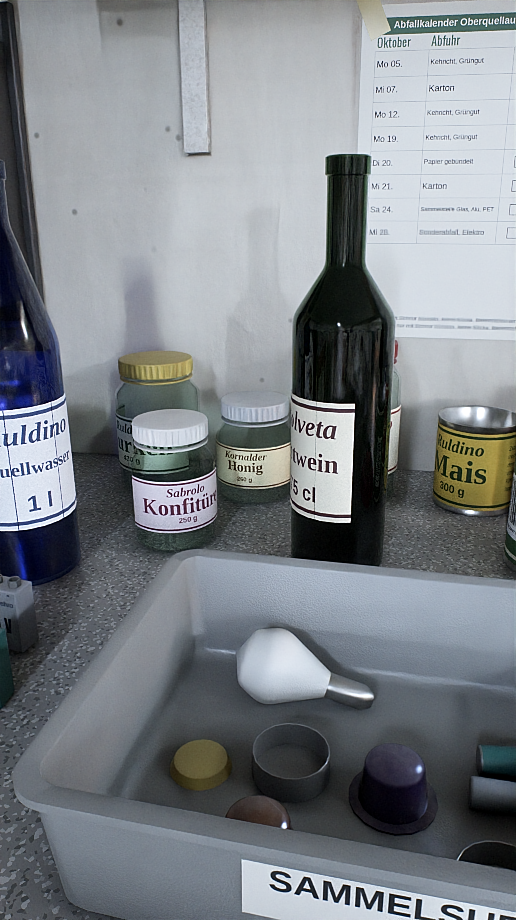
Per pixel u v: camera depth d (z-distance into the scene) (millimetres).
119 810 245
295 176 684
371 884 234
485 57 621
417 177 664
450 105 639
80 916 281
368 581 403
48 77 694
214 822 240
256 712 390
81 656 447
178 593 410
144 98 685
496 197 657
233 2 643
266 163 685
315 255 705
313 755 356
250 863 244
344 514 513
